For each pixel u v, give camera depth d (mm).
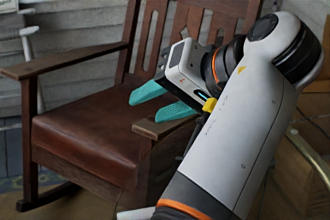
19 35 2255
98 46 2182
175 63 577
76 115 1943
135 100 666
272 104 486
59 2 2590
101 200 2254
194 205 440
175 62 578
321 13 2564
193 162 466
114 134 1838
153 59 2218
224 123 477
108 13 2692
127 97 2137
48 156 1933
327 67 2531
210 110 529
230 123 475
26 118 1930
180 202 445
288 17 516
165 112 692
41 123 1896
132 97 674
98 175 1790
